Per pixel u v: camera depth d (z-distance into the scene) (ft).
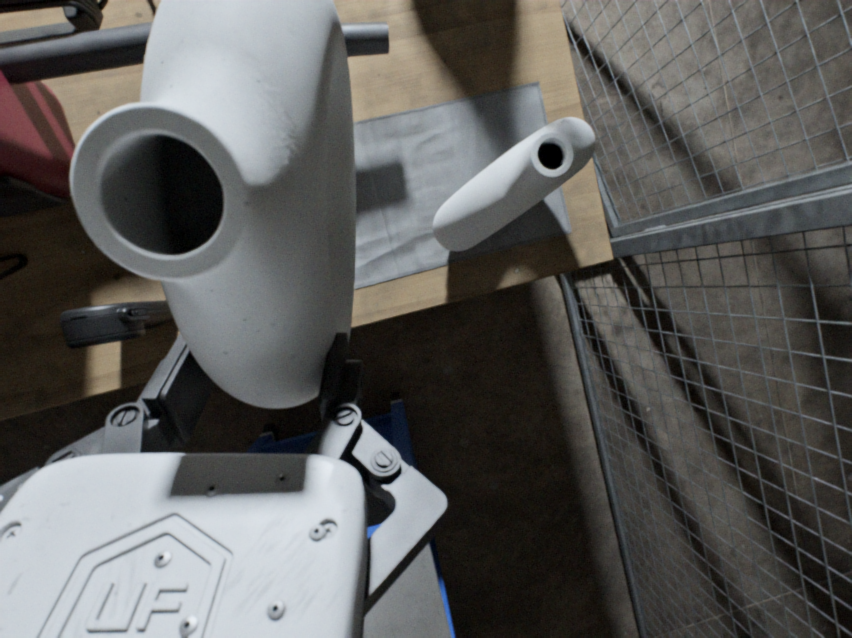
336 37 0.591
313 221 0.481
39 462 4.263
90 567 0.350
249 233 0.347
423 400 4.580
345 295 0.890
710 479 4.965
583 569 4.899
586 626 4.955
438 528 0.485
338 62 0.664
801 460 5.057
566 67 1.982
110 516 0.381
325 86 0.503
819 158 4.798
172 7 0.427
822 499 5.122
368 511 3.533
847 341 4.998
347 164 0.907
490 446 4.687
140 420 0.514
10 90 1.432
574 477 4.806
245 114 0.393
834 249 4.897
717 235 2.276
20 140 1.417
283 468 0.423
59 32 1.525
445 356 4.567
